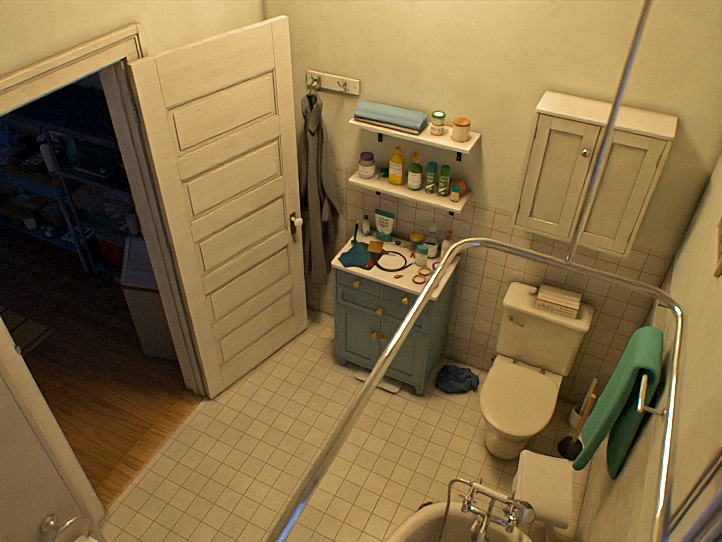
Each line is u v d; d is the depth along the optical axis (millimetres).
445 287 3209
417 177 2972
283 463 3241
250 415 3480
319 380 3689
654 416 2023
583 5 2300
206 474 3182
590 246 2672
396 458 3275
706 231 2173
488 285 3340
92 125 3409
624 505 2026
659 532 931
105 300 4215
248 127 2818
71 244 4383
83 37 2063
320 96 3102
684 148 2441
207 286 3084
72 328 3998
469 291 3430
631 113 2391
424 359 3355
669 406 1126
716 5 2105
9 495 1460
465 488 3142
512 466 3246
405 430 3417
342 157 3273
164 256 2885
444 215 3193
